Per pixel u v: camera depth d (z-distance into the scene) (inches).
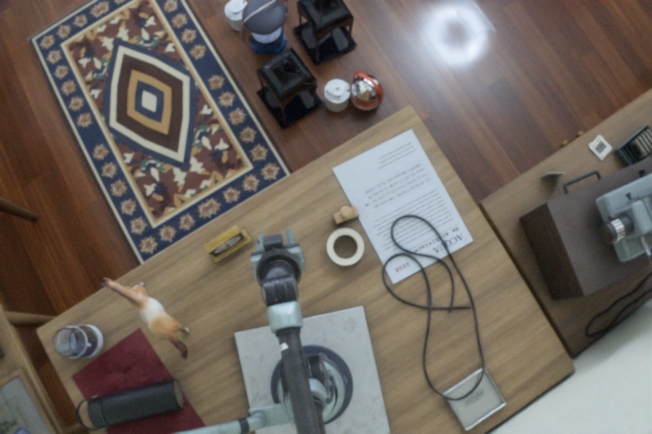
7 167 90.94
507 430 50.25
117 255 88.54
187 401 52.30
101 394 52.30
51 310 86.97
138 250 88.22
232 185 90.14
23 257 88.38
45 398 64.08
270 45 90.19
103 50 94.17
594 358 53.52
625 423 36.34
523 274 58.62
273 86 82.23
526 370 52.87
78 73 93.46
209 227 55.12
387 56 94.22
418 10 95.73
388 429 51.26
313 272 54.43
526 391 52.53
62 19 95.07
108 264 88.29
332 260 54.20
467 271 54.48
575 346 57.08
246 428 42.17
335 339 52.66
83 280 87.83
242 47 94.44
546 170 60.24
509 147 91.68
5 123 92.27
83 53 94.10
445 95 93.11
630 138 59.64
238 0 90.30
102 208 89.79
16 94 93.17
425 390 52.59
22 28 95.37
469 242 54.82
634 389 40.55
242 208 55.44
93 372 52.66
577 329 57.38
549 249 54.45
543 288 58.11
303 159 91.20
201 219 89.08
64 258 88.40
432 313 53.81
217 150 91.15
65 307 87.08
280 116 92.34
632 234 46.48
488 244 54.92
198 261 54.57
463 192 55.77
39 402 63.21
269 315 34.08
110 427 51.77
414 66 93.95
